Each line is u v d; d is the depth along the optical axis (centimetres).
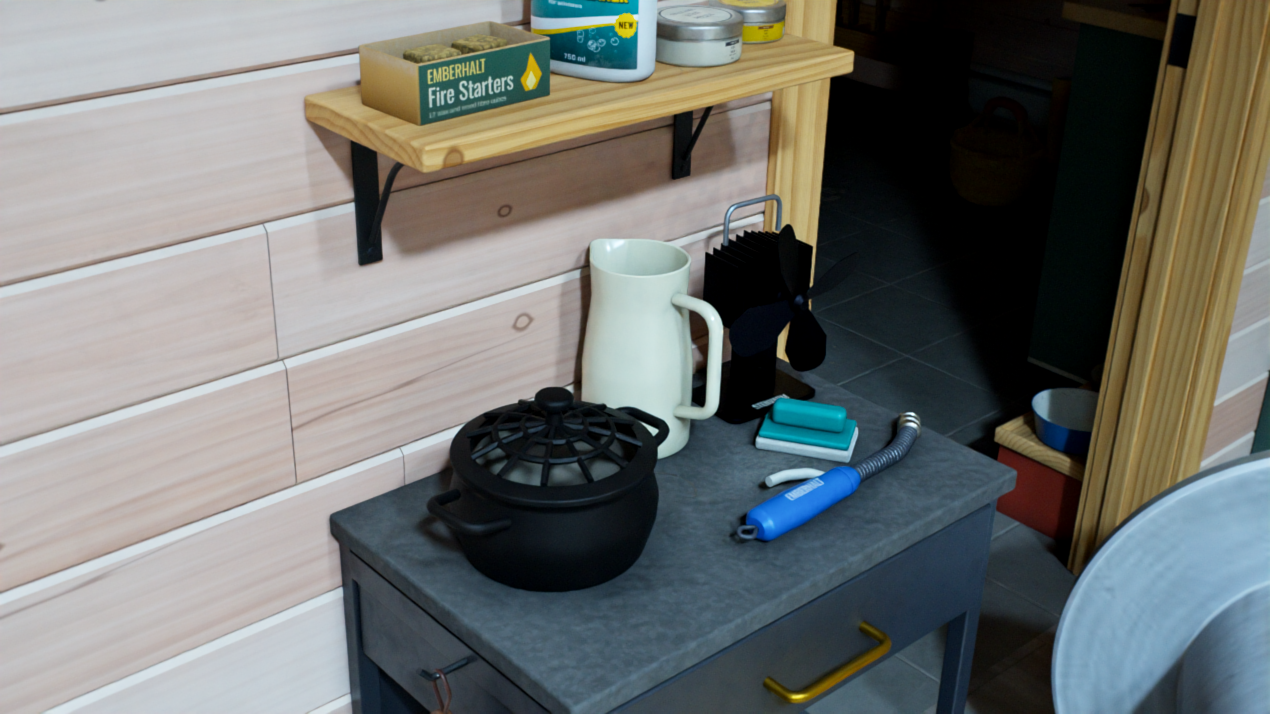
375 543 123.4
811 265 144.1
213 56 106.2
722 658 115.6
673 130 140.1
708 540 125.0
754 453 138.6
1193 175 227.7
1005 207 442.0
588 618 114.7
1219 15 216.7
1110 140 295.7
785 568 121.5
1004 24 508.7
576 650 111.0
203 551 120.7
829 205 439.9
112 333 108.5
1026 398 329.5
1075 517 272.1
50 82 99.0
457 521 112.0
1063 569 268.5
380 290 123.4
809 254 143.8
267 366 119.1
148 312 109.8
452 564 120.9
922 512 129.9
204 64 105.9
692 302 129.4
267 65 109.6
